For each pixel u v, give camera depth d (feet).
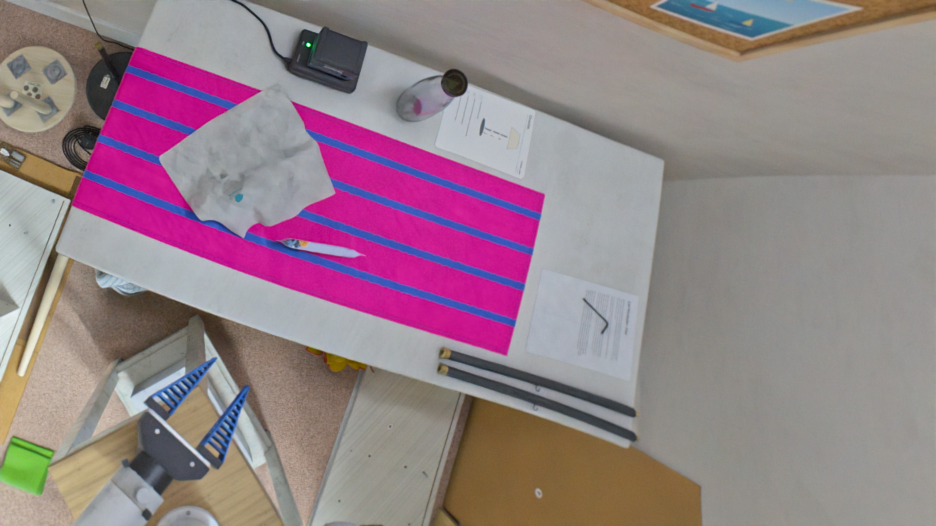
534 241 3.117
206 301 3.034
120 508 1.925
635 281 3.044
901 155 2.441
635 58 2.490
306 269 3.083
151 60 3.413
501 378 2.897
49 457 4.750
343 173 3.236
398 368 2.924
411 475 4.682
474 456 4.555
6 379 4.956
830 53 1.942
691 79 2.451
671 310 3.430
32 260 5.236
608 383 2.880
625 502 3.234
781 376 2.754
